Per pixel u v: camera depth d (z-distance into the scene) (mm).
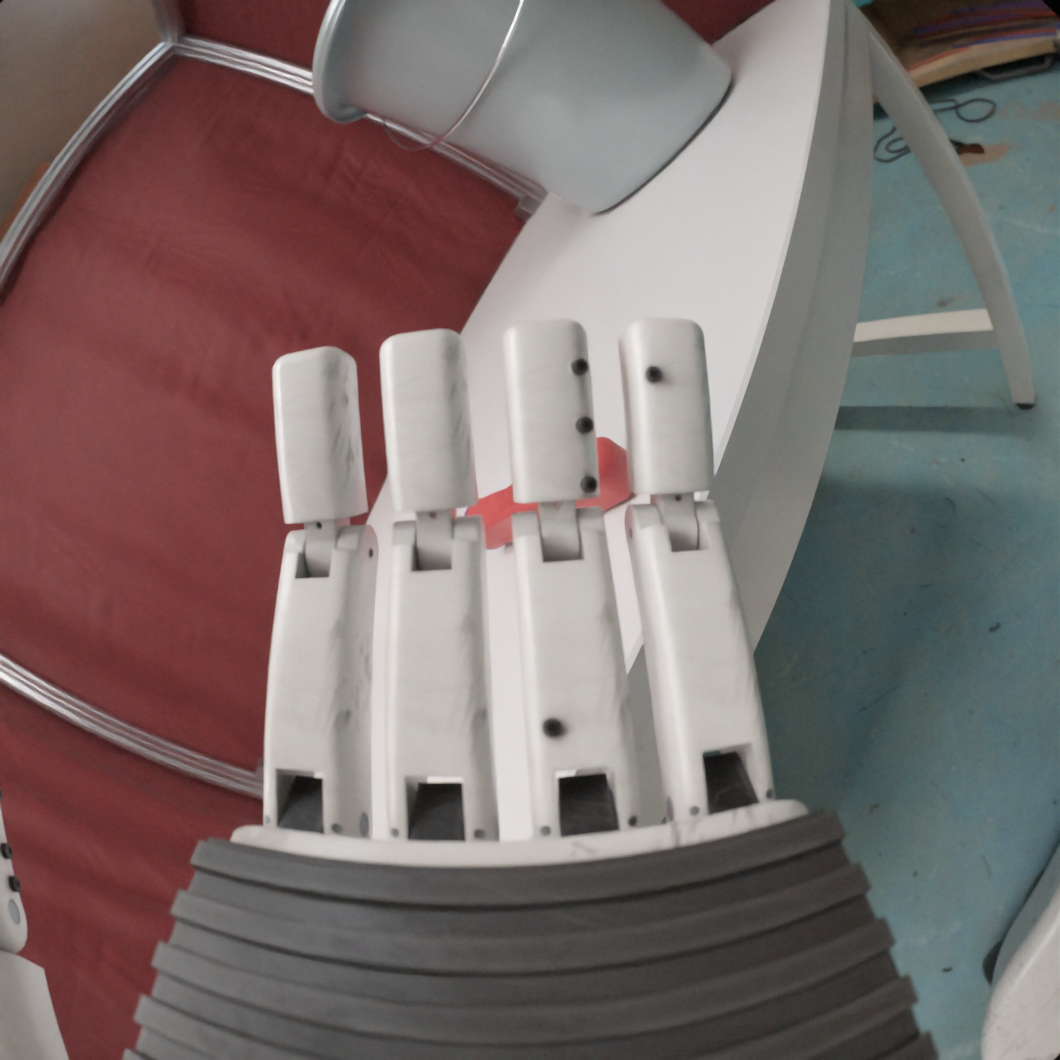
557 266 402
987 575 520
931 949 316
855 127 163
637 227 264
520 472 71
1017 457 506
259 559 736
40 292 475
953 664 529
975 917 290
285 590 69
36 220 408
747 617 160
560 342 67
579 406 69
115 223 517
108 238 516
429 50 194
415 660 63
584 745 57
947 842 402
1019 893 251
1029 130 377
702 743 56
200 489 685
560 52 195
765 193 150
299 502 71
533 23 177
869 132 170
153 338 609
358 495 76
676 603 66
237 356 677
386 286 750
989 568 520
